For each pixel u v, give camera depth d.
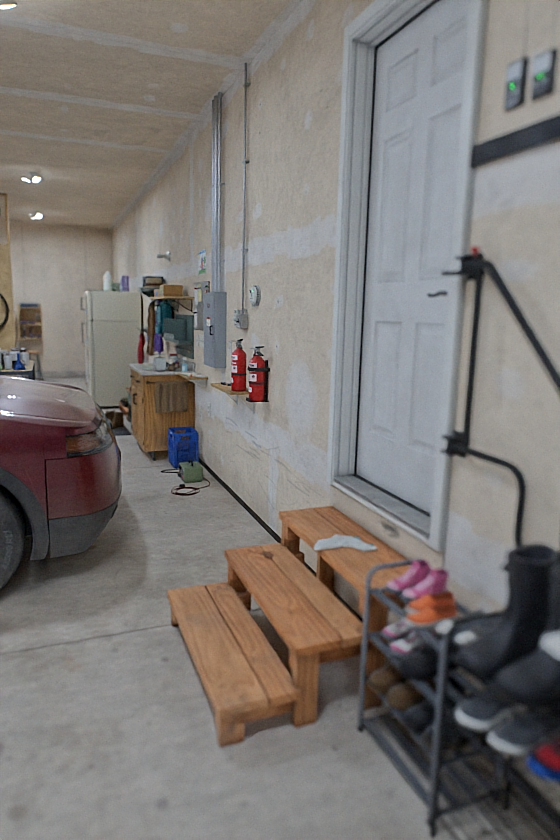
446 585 1.989
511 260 1.822
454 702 1.865
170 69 4.085
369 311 2.818
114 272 12.170
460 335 2.050
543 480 1.741
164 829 1.710
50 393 3.673
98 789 1.846
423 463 2.462
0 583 2.937
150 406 5.741
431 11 2.281
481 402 1.977
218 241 4.687
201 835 1.693
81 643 2.646
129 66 4.050
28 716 2.168
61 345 12.424
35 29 3.539
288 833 1.706
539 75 1.663
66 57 3.927
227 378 4.786
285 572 2.650
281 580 2.569
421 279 2.423
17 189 8.430
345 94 2.685
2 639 2.663
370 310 2.809
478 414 1.993
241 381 4.094
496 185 1.868
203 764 1.958
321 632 2.159
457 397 2.092
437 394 2.354
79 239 12.190
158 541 3.825
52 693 2.299
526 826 1.747
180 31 3.523
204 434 5.591
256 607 3.002
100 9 3.284
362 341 2.888
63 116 5.147
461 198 1.976
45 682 2.366
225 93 4.496
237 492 4.665
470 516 2.055
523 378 1.797
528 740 1.463
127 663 2.504
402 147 2.505
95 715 2.181
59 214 10.633
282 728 2.135
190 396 5.871
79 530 3.071
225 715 1.992
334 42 2.831
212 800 1.815
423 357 2.431
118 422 7.366
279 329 3.667
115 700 2.267
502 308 1.867
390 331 2.657
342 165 2.741
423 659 1.829
